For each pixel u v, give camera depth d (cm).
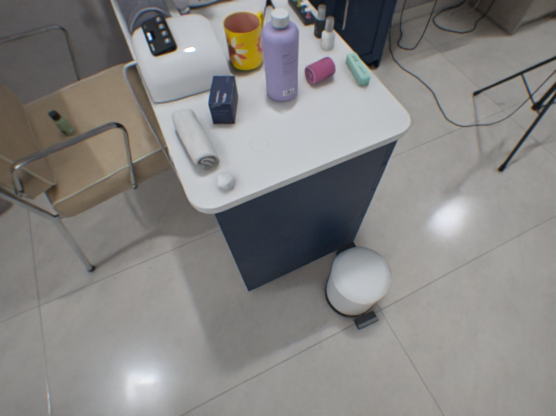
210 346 120.9
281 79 69.6
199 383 115.1
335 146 69.1
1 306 128.1
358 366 117.5
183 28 73.1
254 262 101.0
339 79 79.0
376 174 88.4
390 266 135.4
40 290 131.0
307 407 111.5
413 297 129.3
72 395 113.5
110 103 115.1
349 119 72.7
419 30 211.3
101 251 138.9
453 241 140.6
